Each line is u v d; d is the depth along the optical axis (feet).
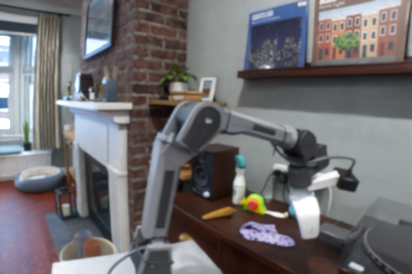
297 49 3.084
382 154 2.425
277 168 3.440
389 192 2.368
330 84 2.888
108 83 4.313
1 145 11.466
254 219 2.828
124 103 4.442
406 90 2.225
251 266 2.217
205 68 4.757
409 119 2.215
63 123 11.730
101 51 5.795
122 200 4.821
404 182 2.259
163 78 4.610
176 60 5.075
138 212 4.829
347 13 2.574
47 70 10.751
